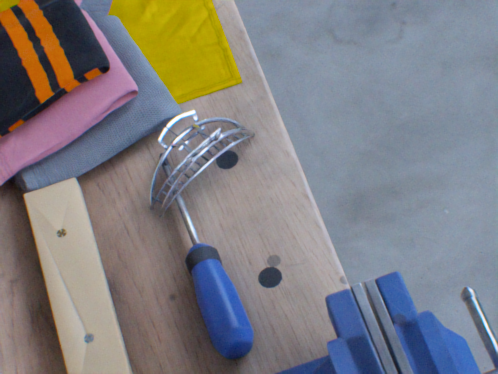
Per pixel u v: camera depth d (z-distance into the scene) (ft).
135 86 3.661
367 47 7.508
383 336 2.856
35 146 3.650
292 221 3.466
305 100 7.375
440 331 2.779
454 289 6.591
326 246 3.409
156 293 3.414
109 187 3.620
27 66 3.765
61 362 3.349
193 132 3.675
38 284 3.486
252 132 3.610
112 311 3.332
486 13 7.504
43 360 3.360
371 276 6.706
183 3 3.938
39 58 3.763
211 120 3.558
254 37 7.681
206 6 3.917
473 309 3.061
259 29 7.708
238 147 3.623
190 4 3.931
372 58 7.460
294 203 3.495
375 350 2.779
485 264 6.639
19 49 3.833
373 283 2.861
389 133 7.164
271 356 3.264
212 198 3.546
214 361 3.281
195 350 3.306
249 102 3.701
